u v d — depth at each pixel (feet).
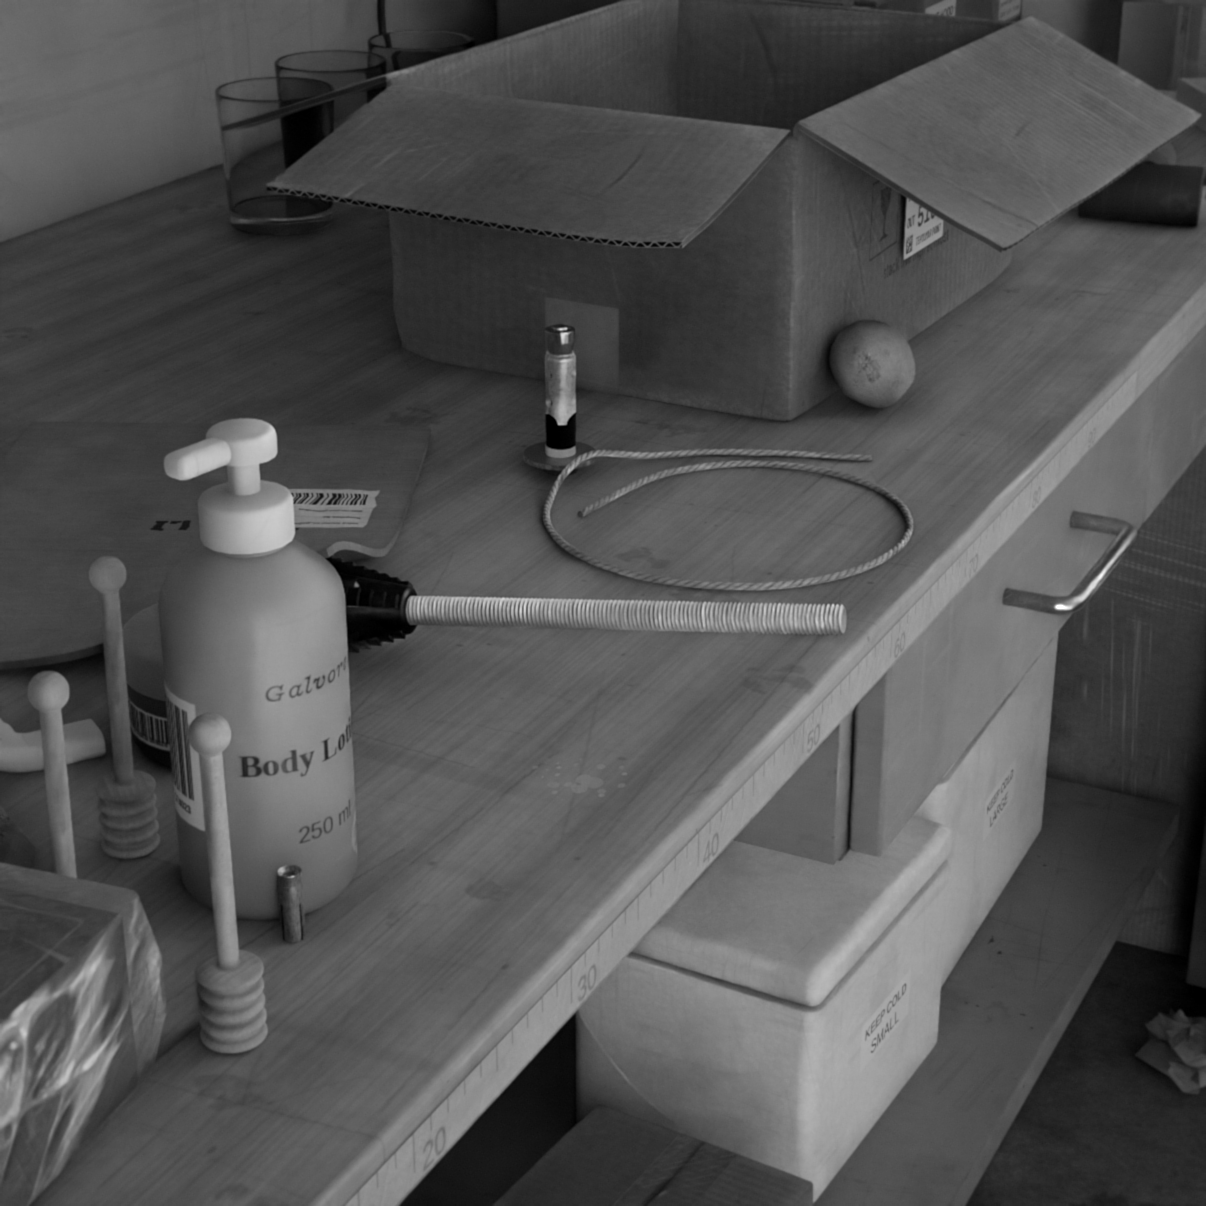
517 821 2.751
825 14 4.930
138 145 5.522
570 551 3.486
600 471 3.820
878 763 3.756
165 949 2.496
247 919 2.543
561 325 3.722
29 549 3.482
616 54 4.892
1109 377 4.262
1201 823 7.462
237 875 2.509
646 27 4.980
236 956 2.303
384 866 2.656
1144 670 7.358
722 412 4.083
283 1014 2.384
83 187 5.370
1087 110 4.396
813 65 4.983
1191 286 4.803
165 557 3.452
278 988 2.427
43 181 5.241
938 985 6.027
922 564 3.461
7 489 3.710
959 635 3.997
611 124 3.924
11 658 3.115
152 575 3.386
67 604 3.294
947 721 4.029
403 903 2.582
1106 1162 6.684
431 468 3.833
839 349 4.021
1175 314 4.627
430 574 3.428
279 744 2.450
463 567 3.452
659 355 4.102
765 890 5.587
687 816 2.763
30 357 4.376
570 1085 5.975
